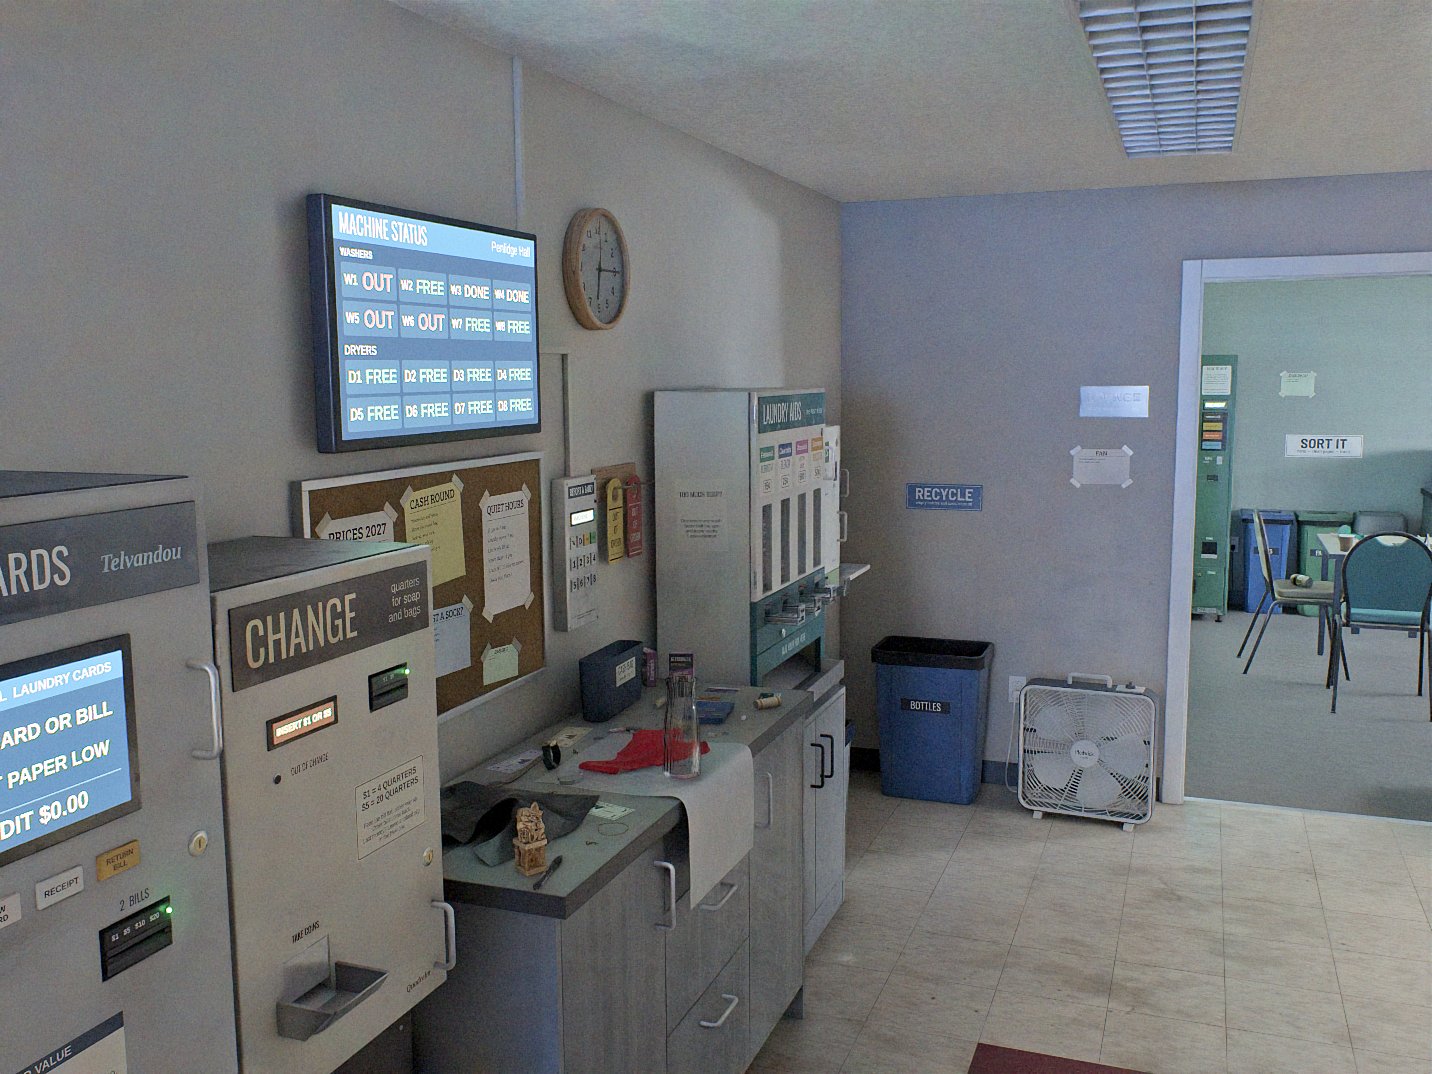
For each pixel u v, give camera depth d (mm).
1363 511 8913
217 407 2023
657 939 2499
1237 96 2944
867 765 5624
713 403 3482
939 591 5419
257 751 1599
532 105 2916
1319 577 8935
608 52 2799
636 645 3224
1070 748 5303
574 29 2607
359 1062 1906
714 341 4047
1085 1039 3368
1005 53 2835
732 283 4180
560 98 3039
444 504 2605
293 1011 1642
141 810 1321
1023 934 3994
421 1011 2211
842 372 5453
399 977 1908
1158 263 4955
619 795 2543
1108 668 5209
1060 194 5052
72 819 1235
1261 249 4821
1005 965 3788
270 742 1616
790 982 3358
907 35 2675
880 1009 3534
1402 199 4636
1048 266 5102
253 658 1581
